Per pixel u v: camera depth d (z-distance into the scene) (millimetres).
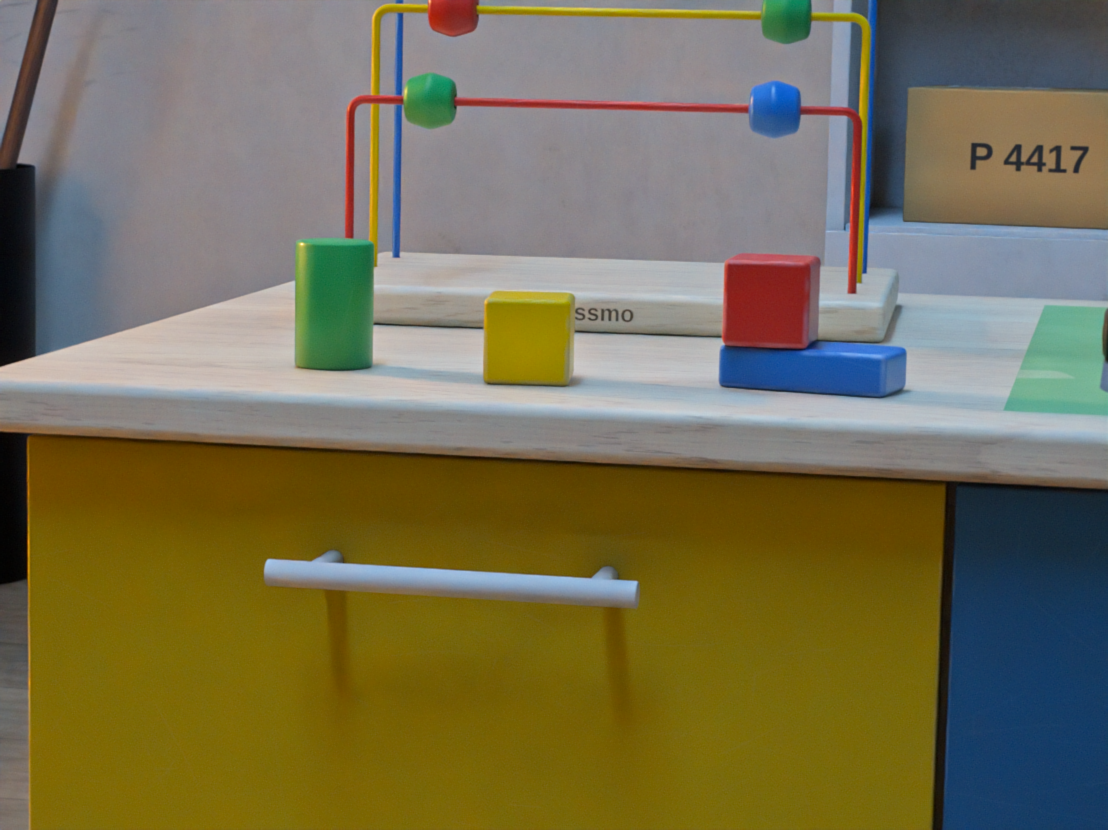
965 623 1271
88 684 1359
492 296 1331
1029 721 1271
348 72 3422
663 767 1307
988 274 2944
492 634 1315
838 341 1539
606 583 1259
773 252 3349
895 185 3292
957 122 3027
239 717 1345
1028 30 3240
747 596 1289
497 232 3411
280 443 1294
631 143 3365
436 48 3397
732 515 1286
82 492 1347
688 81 3343
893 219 3092
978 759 1278
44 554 1354
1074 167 2998
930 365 1441
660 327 1548
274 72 3441
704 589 1293
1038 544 1260
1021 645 1267
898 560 1273
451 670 1322
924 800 1285
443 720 1325
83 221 3513
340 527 1323
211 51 3453
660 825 1311
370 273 1374
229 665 1343
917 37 3265
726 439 1251
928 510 1268
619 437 1261
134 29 3469
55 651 1360
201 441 1305
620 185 3374
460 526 1312
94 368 1359
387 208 3435
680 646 1298
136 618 1349
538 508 1303
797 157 3329
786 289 1318
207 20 3449
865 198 1694
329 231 3453
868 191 1694
